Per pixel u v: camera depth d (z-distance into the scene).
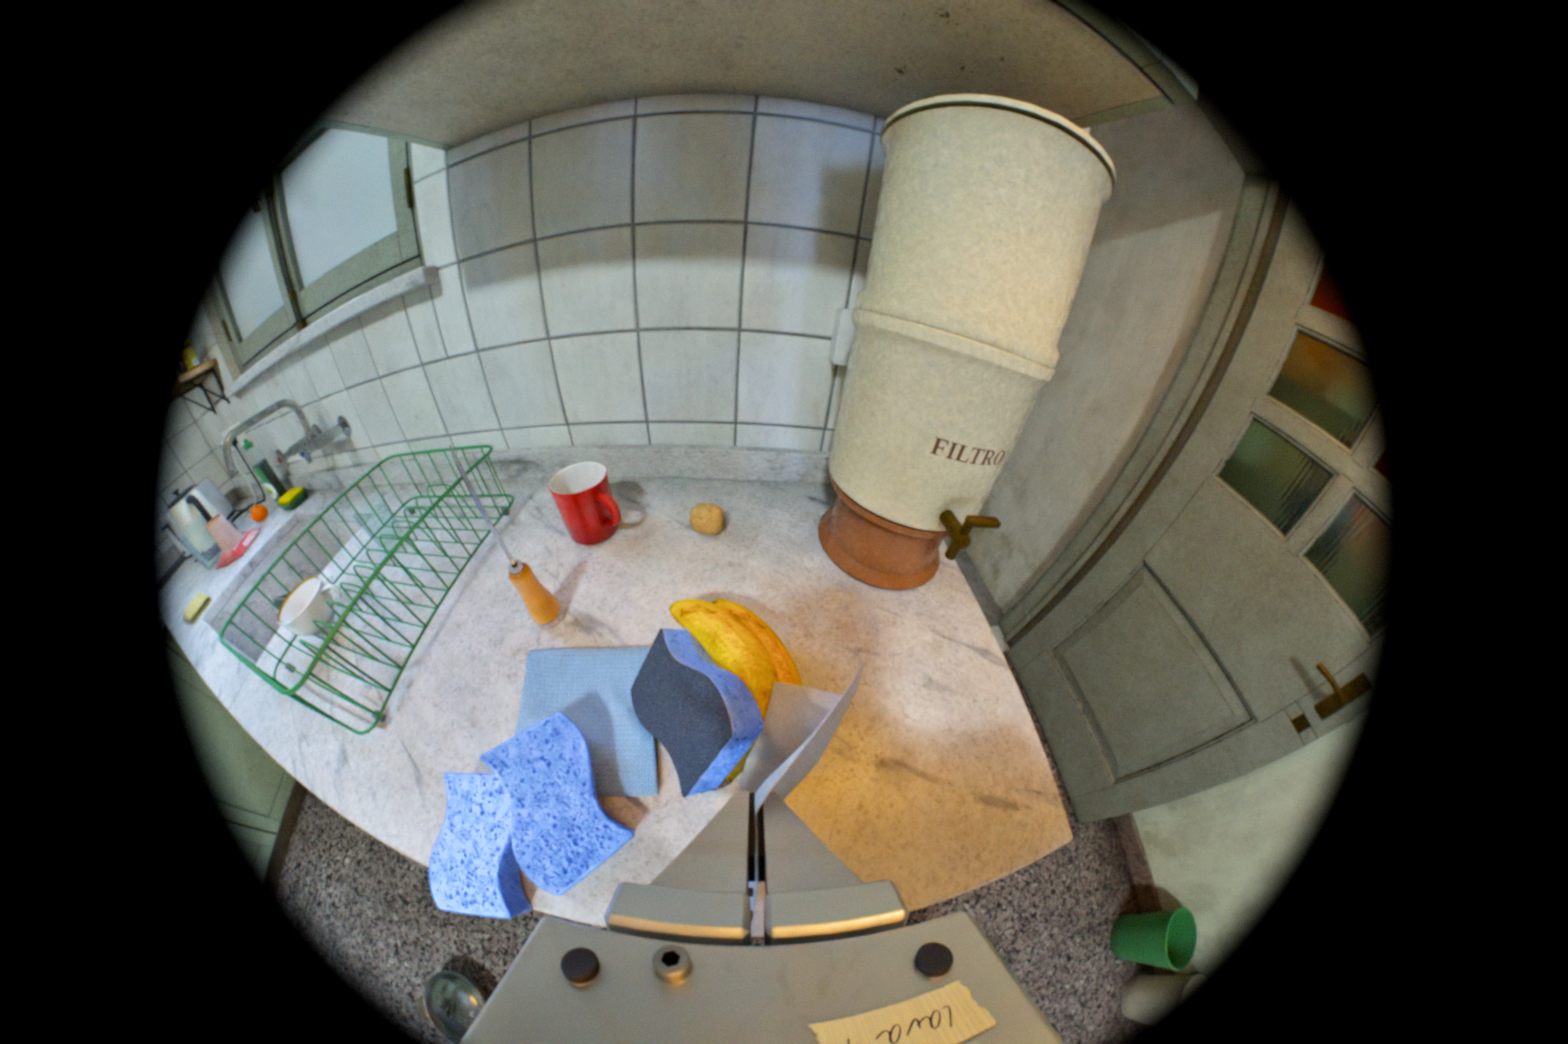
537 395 0.437
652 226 0.298
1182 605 0.521
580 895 0.138
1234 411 0.338
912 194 0.159
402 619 0.270
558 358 0.402
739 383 0.465
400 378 0.350
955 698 0.296
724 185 0.270
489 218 0.235
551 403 0.450
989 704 0.289
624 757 0.227
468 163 0.169
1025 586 1.325
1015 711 0.281
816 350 0.434
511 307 0.333
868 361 0.267
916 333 0.212
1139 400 0.700
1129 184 0.410
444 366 0.363
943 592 0.410
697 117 0.202
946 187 0.138
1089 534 0.920
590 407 0.466
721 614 0.257
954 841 0.189
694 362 0.436
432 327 0.314
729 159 0.246
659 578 0.387
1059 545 1.130
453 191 0.188
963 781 0.230
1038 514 1.258
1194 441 0.473
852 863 0.182
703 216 0.296
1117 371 0.767
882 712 0.285
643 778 0.214
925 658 0.333
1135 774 0.541
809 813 0.213
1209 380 0.405
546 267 0.307
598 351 0.406
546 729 0.193
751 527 0.474
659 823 0.195
